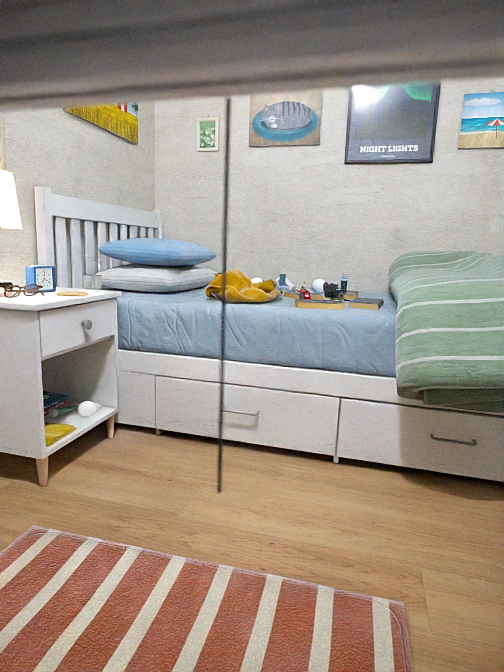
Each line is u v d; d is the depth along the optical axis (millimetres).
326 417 1533
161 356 1671
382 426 1486
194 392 1657
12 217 1321
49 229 1737
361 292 2339
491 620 914
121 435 1740
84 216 1952
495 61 215
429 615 921
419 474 1511
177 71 236
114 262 2226
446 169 2222
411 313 1313
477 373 1174
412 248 2327
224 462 1549
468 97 2124
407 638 852
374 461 1513
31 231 1732
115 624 866
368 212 2356
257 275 2579
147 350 1703
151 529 1170
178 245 1944
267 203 2493
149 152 2573
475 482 1471
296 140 2375
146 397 1720
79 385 1731
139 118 2437
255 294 1698
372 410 1486
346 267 2435
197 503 1296
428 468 1467
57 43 263
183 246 1982
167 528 1176
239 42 223
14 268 1664
